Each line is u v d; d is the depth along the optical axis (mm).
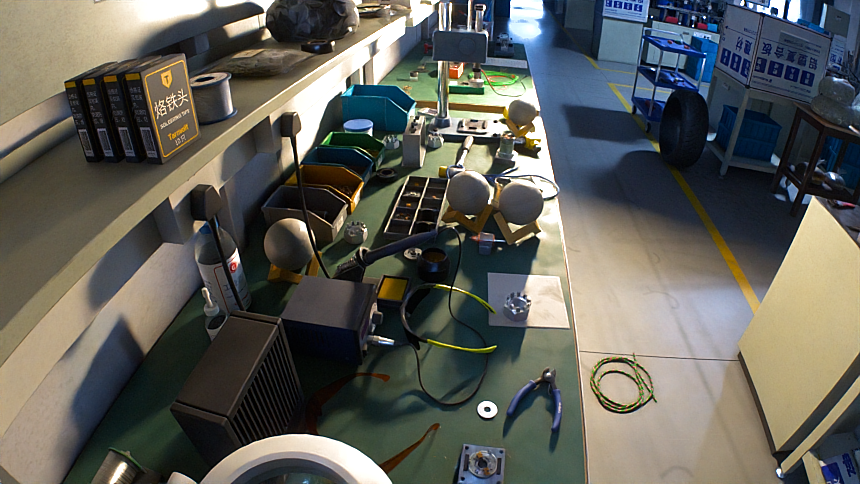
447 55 1375
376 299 757
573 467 550
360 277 807
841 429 1067
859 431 965
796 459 1055
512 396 657
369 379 686
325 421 619
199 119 457
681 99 2885
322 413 631
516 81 2141
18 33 340
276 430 533
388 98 1482
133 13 522
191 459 548
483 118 1666
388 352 734
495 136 1460
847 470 880
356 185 1162
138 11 531
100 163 385
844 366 924
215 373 446
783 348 1280
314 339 685
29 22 351
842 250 1015
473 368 705
